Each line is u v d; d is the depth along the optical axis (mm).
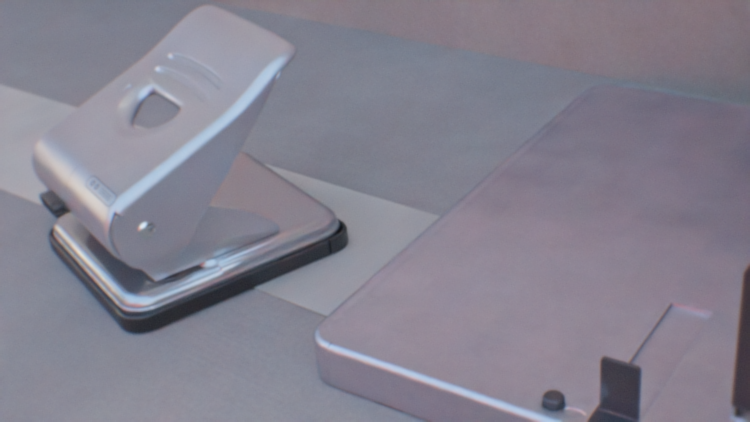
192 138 481
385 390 429
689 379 401
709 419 381
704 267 464
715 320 431
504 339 431
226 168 492
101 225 473
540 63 733
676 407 388
